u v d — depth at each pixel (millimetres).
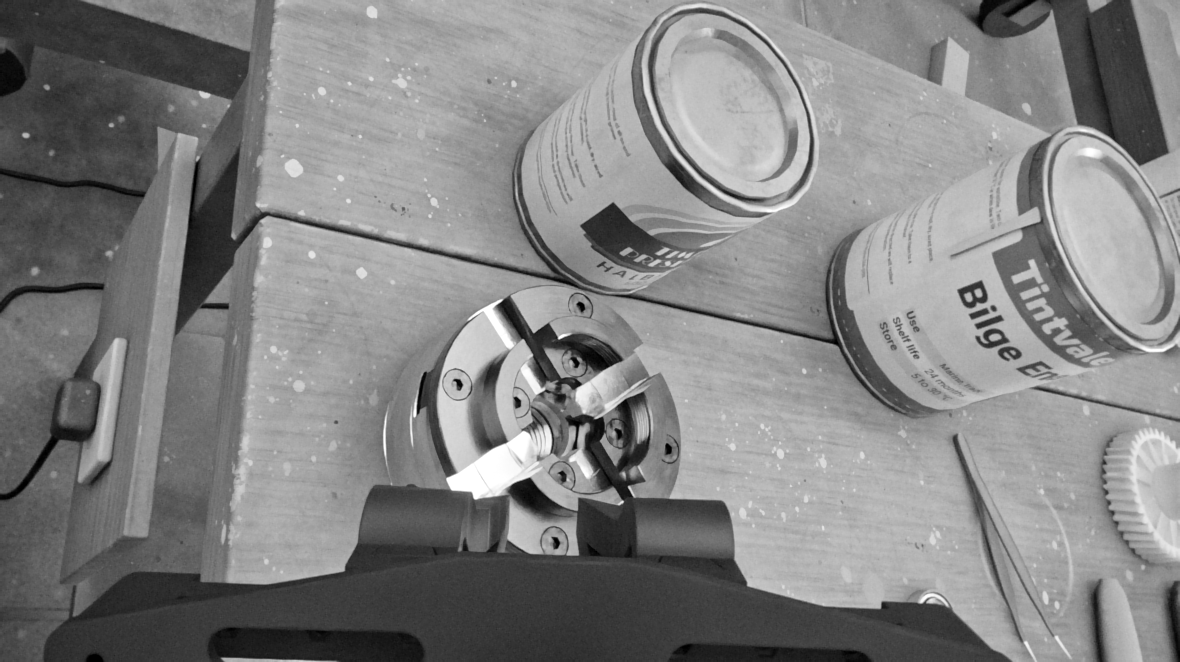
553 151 417
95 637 153
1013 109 2367
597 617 156
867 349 518
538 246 437
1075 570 584
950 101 664
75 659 153
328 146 401
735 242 512
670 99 370
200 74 1051
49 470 1050
